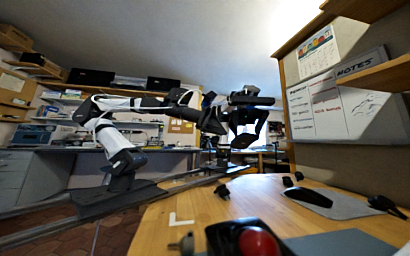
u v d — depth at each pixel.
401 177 0.397
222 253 0.182
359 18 0.460
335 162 0.562
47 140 1.486
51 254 0.908
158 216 0.310
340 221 0.307
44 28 1.292
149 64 1.879
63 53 1.675
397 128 0.405
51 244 0.992
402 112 0.397
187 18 1.149
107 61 1.829
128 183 0.388
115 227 1.196
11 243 0.213
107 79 1.958
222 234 0.207
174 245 0.214
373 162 0.455
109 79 1.964
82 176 1.815
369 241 0.245
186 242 0.211
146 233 0.254
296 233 0.264
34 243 0.998
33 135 1.466
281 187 0.525
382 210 0.351
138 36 1.365
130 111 0.453
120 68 2.007
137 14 1.122
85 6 1.064
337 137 0.554
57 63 1.909
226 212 0.334
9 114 1.448
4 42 1.259
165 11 1.090
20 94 1.529
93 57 1.745
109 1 1.020
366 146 0.476
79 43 1.488
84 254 0.914
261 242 0.174
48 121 1.879
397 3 0.408
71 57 1.756
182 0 1.000
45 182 1.411
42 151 1.287
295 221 0.303
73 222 0.263
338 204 0.384
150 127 2.162
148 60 1.783
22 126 1.485
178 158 2.142
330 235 0.258
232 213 0.330
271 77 2.178
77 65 1.950
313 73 0.696
